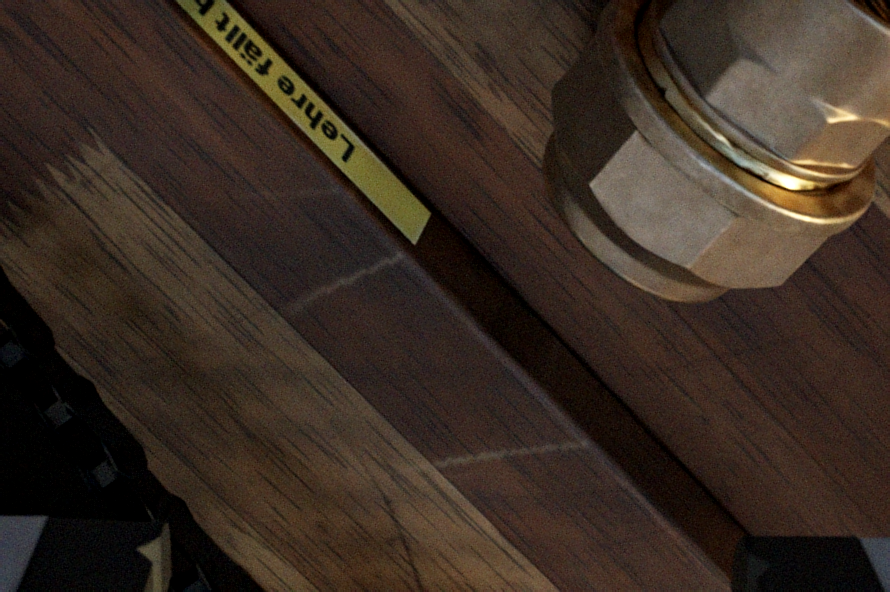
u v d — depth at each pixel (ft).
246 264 1.138
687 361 1.168
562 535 1.189
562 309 1.171
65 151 1.127
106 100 1.100
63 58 1.092
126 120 1.104
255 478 1.228
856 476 1.182
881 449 1.167
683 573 1.181
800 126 0.906
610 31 0.940
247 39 1.096
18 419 1.198
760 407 1.173
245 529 1.255
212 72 1.072
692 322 1.152
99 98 1.100
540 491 1.175
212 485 1.241
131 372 1.206
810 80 0.892
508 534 1.200
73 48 1.086
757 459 1.194
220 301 1.158
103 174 1.129
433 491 1.196
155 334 1.185
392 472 1.196
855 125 0.914
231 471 1.230
